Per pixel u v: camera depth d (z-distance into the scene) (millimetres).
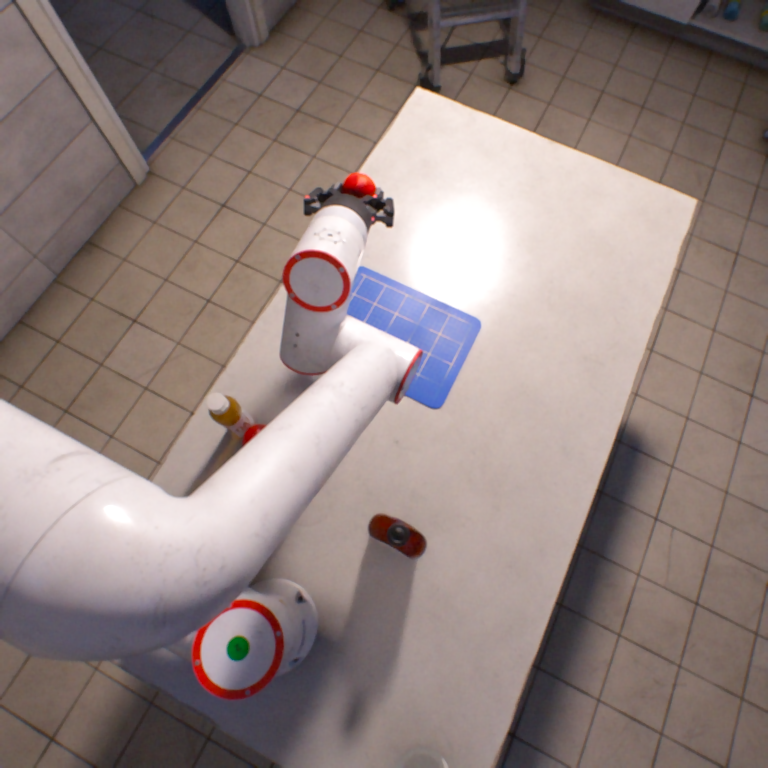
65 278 1911
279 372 963
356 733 767
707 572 1628
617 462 1742
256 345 980
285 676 790
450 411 948
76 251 1940
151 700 1452
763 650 1554
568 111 2291
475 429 938
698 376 1863
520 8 2073
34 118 1567
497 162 1155
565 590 1595
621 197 1134
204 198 2057
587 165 1162
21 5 1386
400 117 1192
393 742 765
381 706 781
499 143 1175
